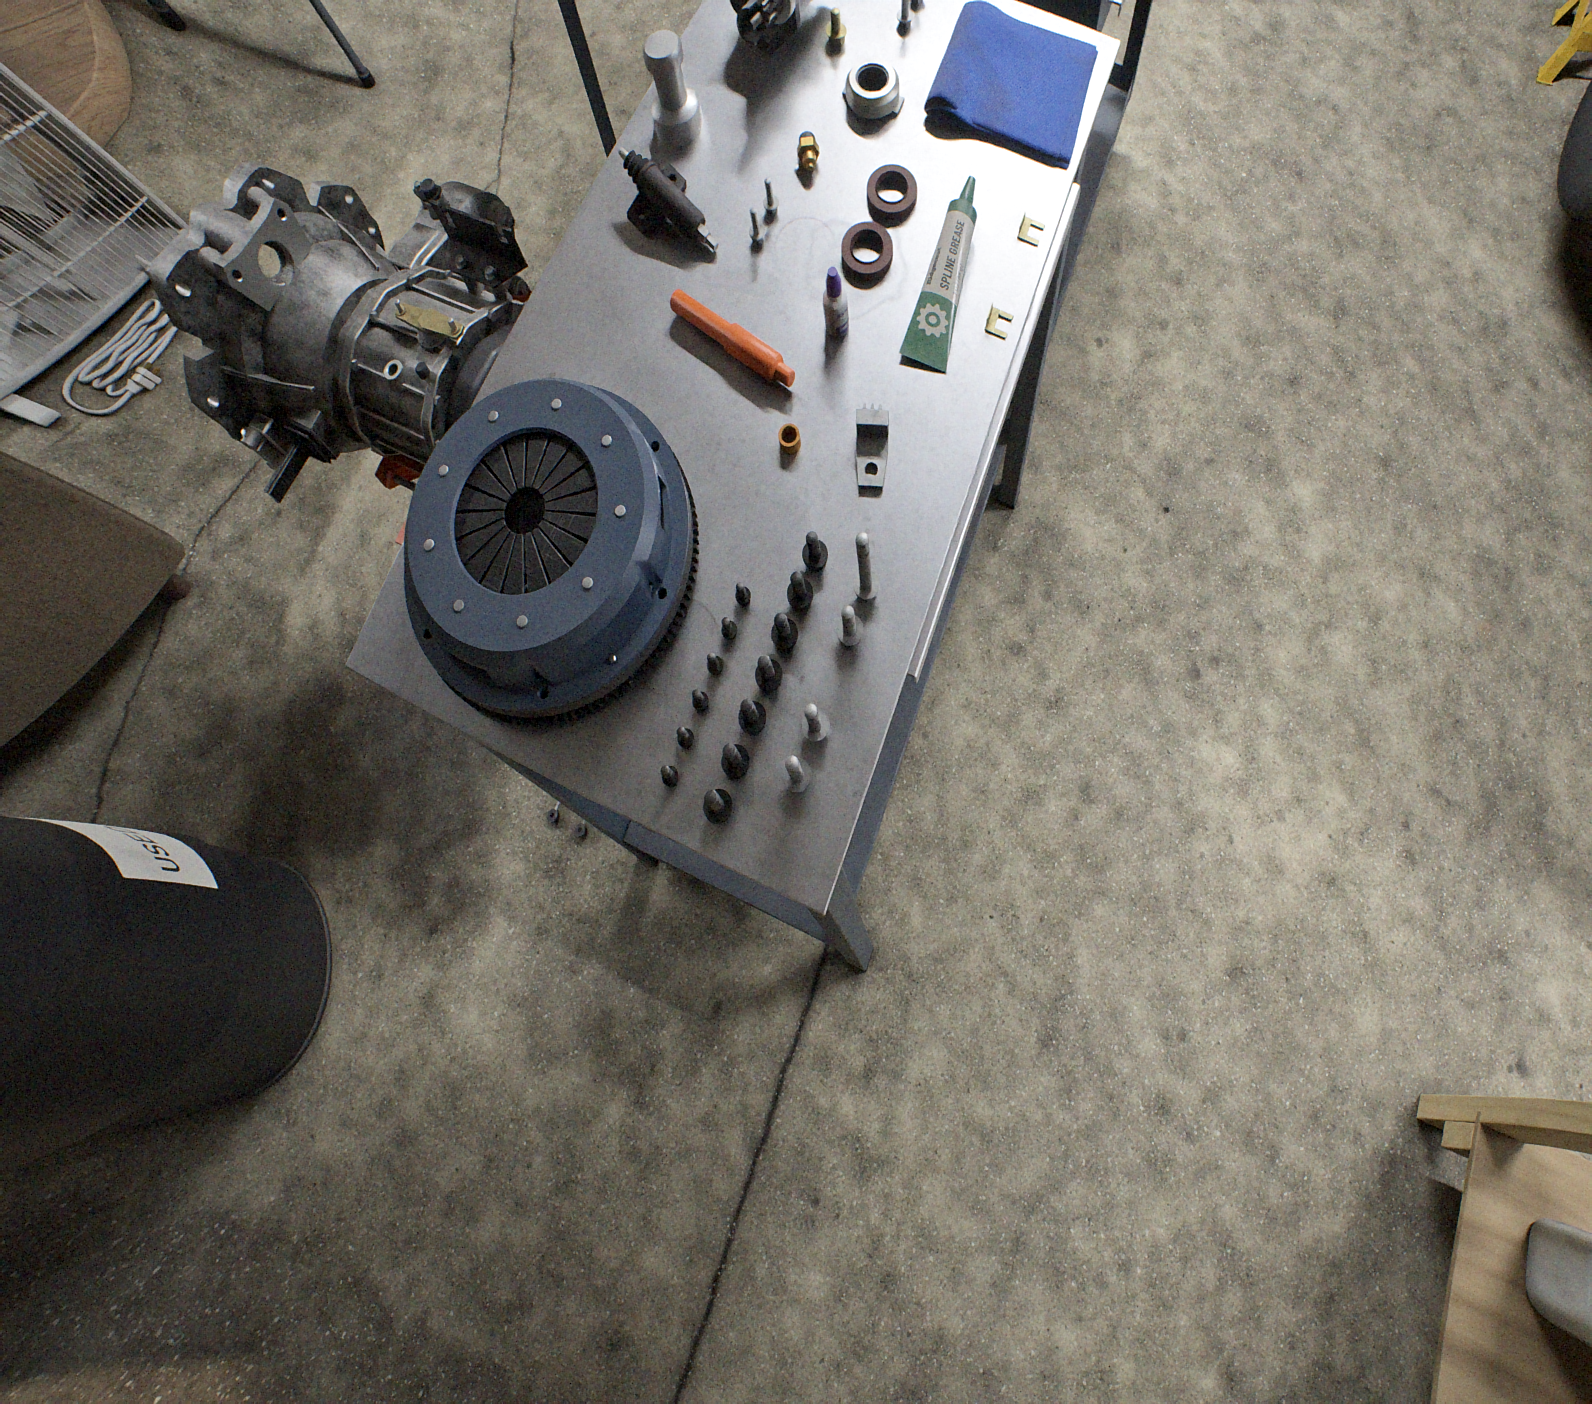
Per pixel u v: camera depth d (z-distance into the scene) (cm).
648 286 86.7
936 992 153.5
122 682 162.3
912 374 85.2
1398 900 160.8
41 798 156.4
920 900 157.5
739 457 82.1
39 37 192.7
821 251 88.5
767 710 75.9
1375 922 159.6
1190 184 202.5
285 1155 141.9
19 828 111.2
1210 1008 154.6
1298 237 199.9
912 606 78.9
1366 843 163.3
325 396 117.1
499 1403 133.8
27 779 157.2
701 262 87.7
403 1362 134.7
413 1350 135.2
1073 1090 150.3
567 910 154.8
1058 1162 147.2
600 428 73.8
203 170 193.6
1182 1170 147.6
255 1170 141.2
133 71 198.1
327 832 156.3
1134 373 188.1
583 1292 138.9
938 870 159.0
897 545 80.4
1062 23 98.5
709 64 95.0
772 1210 143.7
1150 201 200.6
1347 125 210.8
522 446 73.7
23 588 144.7
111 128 193.2
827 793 74.2
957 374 85.4
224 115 197.7
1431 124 212.8
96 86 191.8
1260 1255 144.3
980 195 91.2
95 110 191.7
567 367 84.0
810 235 89.0
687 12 212.2
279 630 166.1
